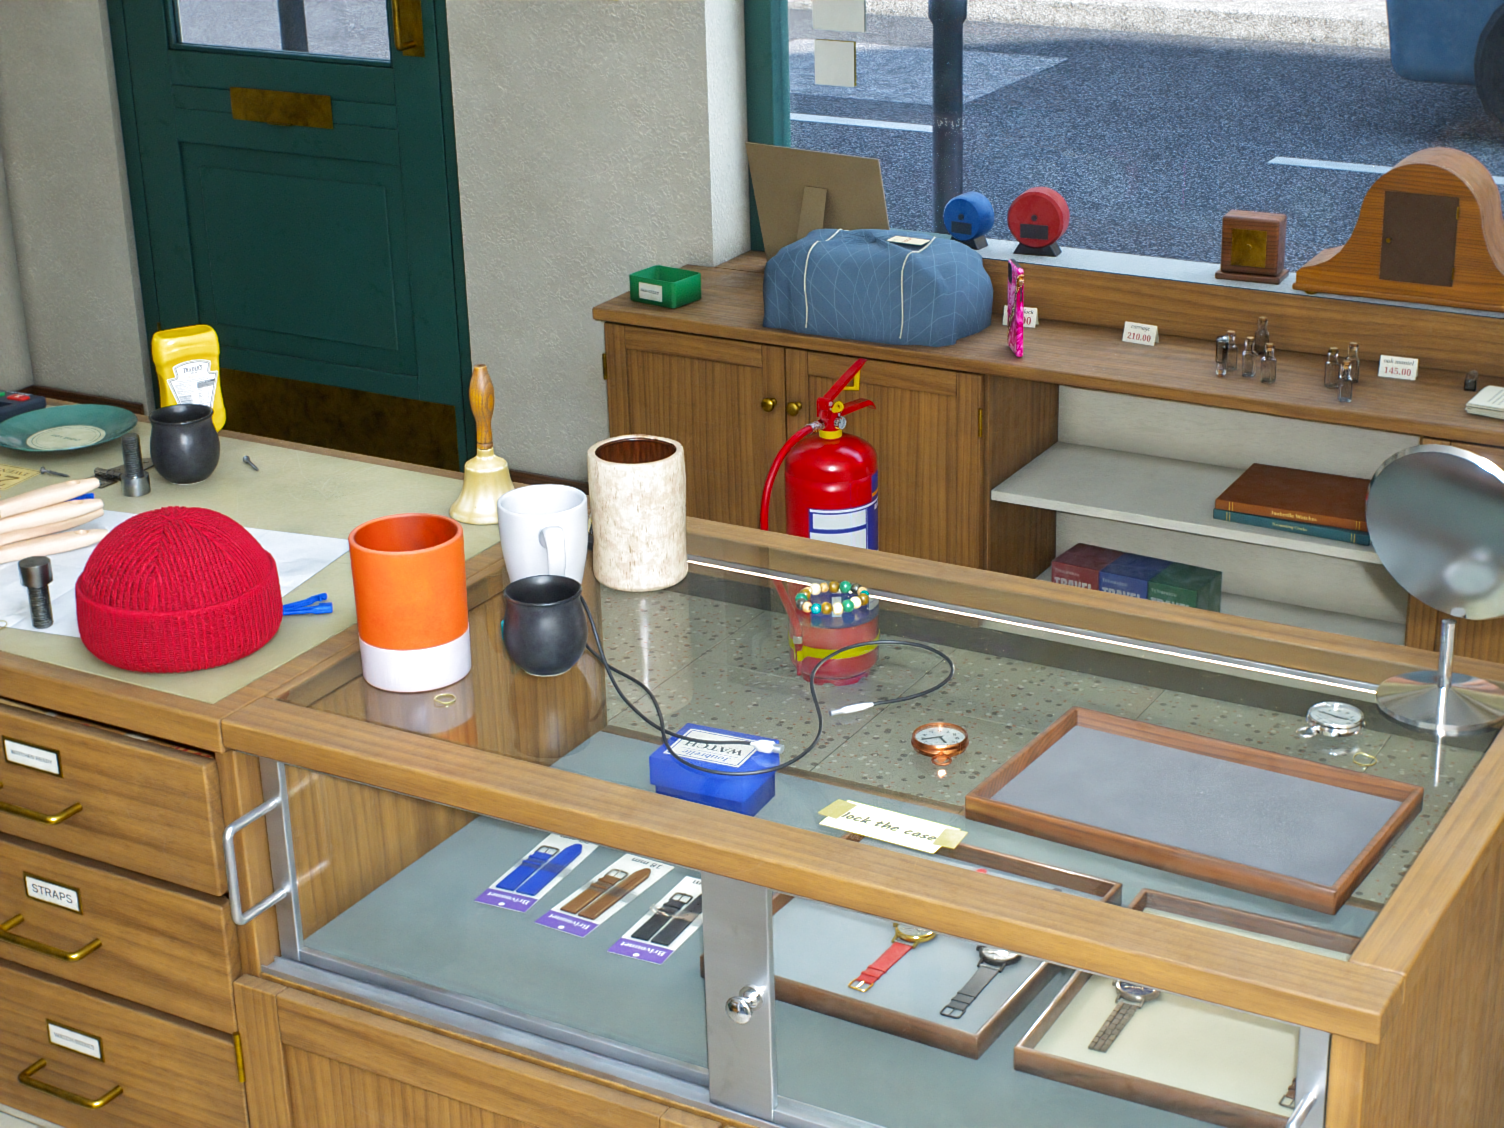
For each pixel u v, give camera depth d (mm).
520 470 5227
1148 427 4453
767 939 1932
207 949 2235
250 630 2242
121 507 2635
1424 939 1744
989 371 4197
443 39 4984
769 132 4814
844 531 4244
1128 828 1895
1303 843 1865
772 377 4436
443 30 4977
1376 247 4065
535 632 2169
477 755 2058
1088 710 2057
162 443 2668
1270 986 1693
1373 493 2068
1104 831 1861
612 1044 2085
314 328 5424
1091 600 2329
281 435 5574
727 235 4841
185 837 2198
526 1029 2129
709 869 1911
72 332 5772
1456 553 2041
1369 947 1735
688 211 4801
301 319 5434
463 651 2193
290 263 5396
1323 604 4396
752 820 1937
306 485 2683
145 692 2195
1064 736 2046
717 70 4707
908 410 4322
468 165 5031
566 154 4901
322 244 5331
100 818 2249
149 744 2199
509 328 5119
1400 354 4106
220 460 2768
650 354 4560
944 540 4375
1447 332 4054
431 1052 2131
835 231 4432
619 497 2337
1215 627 2262
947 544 4374
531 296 5062
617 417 4640
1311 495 4151
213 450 2688
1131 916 1784
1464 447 3835
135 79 5438
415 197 5155
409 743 2082
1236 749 1989
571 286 5003
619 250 4914
